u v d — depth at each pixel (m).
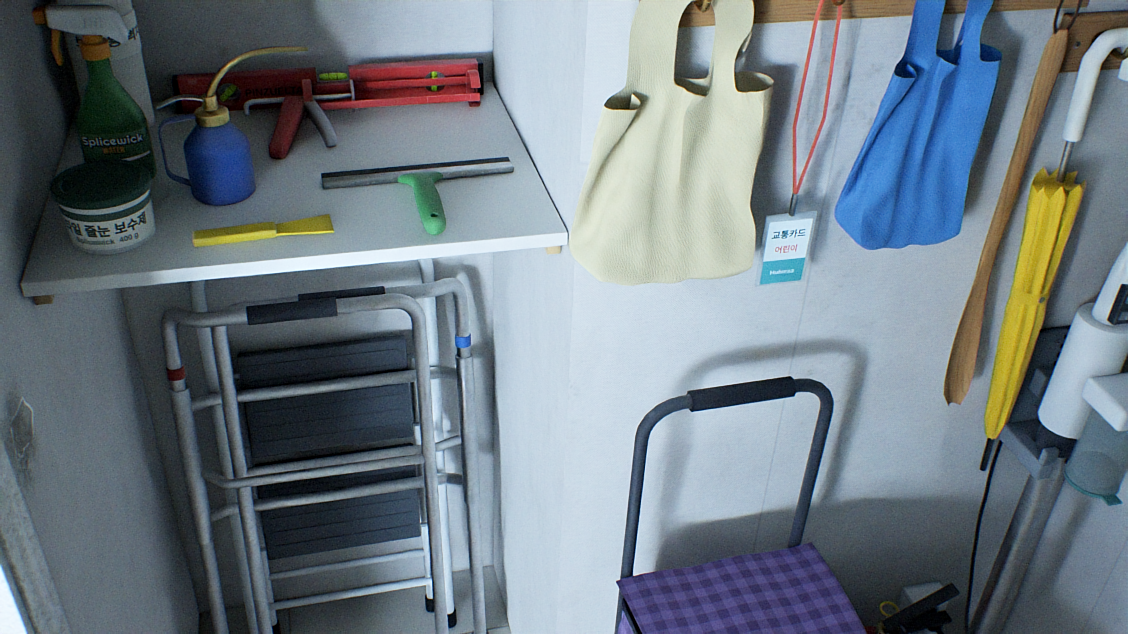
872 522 1.693
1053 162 1.359
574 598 1.616
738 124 1.129
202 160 1.254
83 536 1.291
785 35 1.160
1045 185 1.309
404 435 1.920
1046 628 1.849
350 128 1.492
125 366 1.676
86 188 1.168
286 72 1.520
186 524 2.015
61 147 1.406
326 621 2.151
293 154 1.417
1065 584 1.787
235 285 1.751
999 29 1.224
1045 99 1.242
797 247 1.277
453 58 1.623
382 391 1.876
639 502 1.382
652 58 1.081
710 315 1.361
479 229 1.268
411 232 1.256
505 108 1.583
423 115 1.539
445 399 2.000
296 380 1.827
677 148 1.137
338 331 1.853
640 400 1.416
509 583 2.092
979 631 1.791
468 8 1.584
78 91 1.511
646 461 1.485
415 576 2.254
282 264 1.199
